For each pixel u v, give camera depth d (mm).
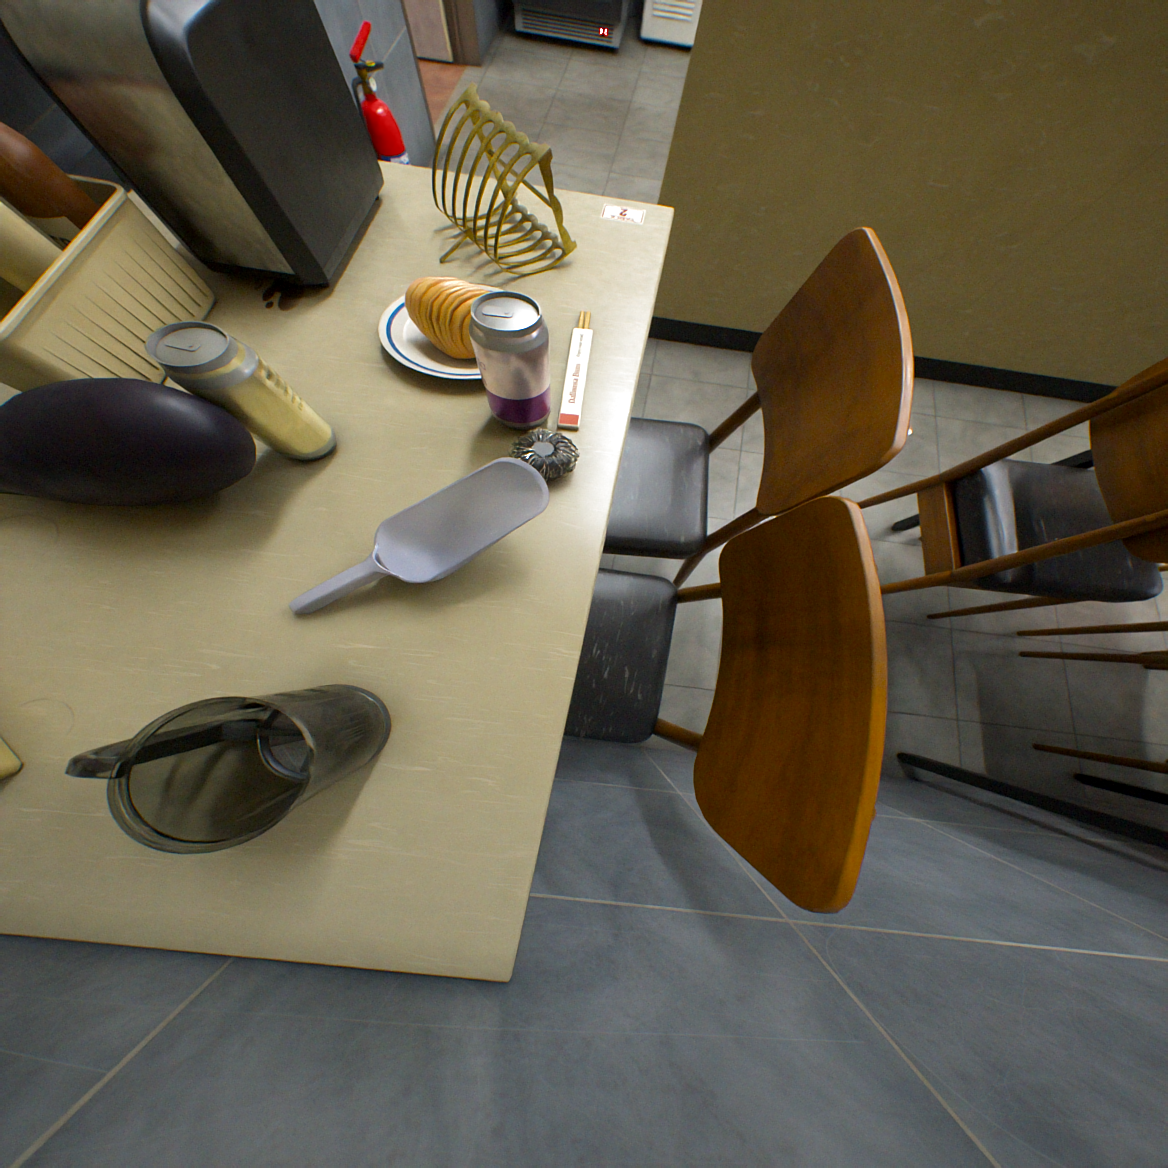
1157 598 1204
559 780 655
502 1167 164
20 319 259
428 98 1671
